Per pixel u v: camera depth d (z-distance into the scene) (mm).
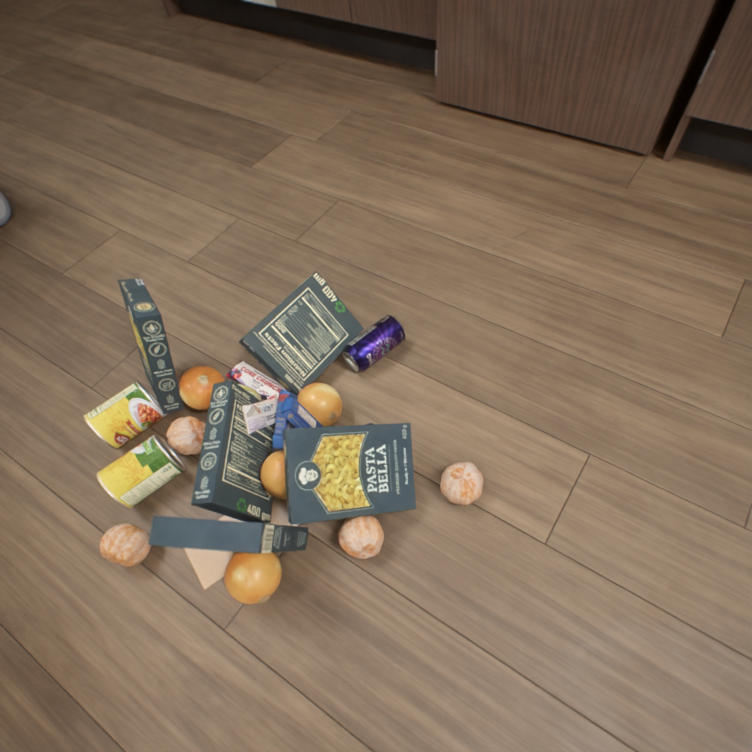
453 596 636
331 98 1336
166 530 511
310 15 1456
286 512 711
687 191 1032
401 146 1191
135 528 664
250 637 627
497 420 770
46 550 706
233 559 611
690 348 819
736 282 889
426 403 796
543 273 934
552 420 764
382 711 574
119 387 855
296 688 593
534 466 725
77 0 1850
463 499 664
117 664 620
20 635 647
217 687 599
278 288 959
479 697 575
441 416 781
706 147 1075
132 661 621
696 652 585
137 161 1233
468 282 934
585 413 767
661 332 840
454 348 852
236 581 592
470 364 832
